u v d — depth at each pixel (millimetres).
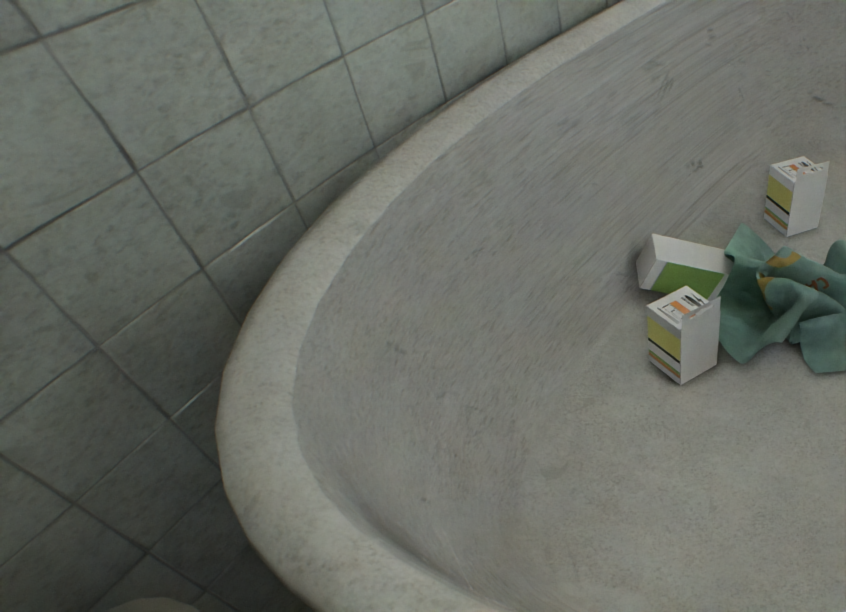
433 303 680
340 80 616
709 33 1007
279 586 841
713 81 1080
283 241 645
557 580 770
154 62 463
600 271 990
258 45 528
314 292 514
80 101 433
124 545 611
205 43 489
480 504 761
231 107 533
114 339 529
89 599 595
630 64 870
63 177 444
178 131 503
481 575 658
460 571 612
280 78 560
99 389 534
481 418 795
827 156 1332
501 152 719
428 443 682
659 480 880
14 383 470
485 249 749
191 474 656
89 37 421
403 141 640
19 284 448
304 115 600
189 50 481
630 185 990
